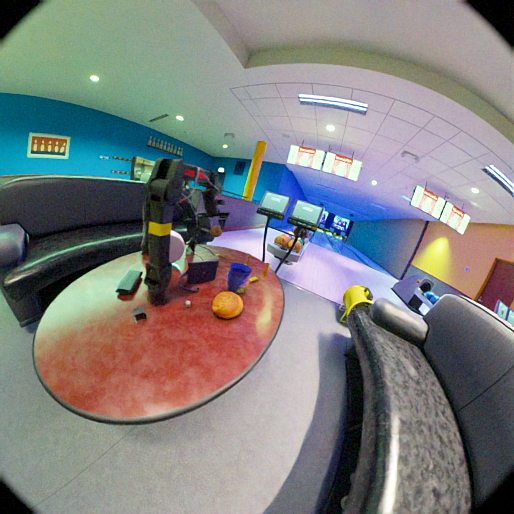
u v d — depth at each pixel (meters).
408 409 0.265
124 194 1.181
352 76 0.912
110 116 2.367
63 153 1.805
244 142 4.358
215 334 0.410
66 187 0.640
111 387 0.175
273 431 0.472
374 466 0.141
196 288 0.588
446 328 0.470
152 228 0.357
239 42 0.901
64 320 0.227
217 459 0.318
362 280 3.254
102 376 0.183
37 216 0.473
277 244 2.138
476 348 0.236
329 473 0.272
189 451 0.320
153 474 0.189
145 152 4.022
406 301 2.513
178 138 4.710
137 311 0.353
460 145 0.747
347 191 6.637
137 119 2.930
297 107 1.951
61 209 0.650
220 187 0.616
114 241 0.909
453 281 2.338
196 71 1.330
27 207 0.383
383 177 3.180
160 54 0.878
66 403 0.097
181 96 2.020
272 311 0.586
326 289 2.188
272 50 1.021
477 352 0.222
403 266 5.233
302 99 1.696
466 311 0.379
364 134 1.945
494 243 1.143
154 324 0.365
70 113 1.398
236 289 0.592
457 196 1.660
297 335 1.164
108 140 2.739
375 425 0.268
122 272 0.510
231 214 3.919
